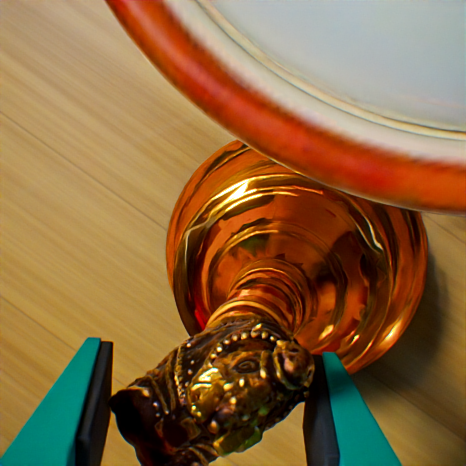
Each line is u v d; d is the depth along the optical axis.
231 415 0.146
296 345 0.153
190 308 0.270
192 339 0.171
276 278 0.230
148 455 0.164
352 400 0.159
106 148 0.310
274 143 0.153
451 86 0.146
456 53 0.142
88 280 0.316
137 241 0.312
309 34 0.148
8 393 0.324
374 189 0.152
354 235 0.261
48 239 0.316
